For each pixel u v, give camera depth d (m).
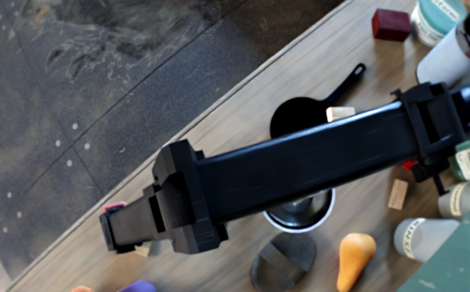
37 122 1.713
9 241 1.613
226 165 0.256
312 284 0.595
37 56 1.796
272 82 0.671
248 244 0.622
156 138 1.612
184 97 1.631
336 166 0.256
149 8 1.749
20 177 1.669
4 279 1.577
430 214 0.588
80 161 1.638
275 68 0.675
